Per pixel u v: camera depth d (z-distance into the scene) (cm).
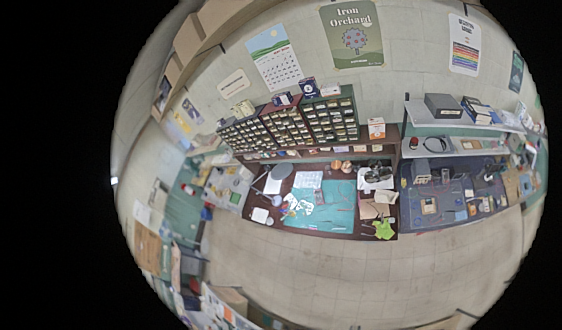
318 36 54.4
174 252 106.7
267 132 99.4
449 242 115.2
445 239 120.2
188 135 142.7
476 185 82.5
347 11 40.5
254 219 128.4
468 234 107.1
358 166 131.3
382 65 63.2
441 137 92.4
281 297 124.7
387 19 40.1
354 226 103.6
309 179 141.2
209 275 147.5
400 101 80.2
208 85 78.1
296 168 154.0
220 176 188.8
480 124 49.3
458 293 60.6
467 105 55.0
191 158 215.7
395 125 93.7
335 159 144.7
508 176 64.3
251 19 41.6
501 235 68.6
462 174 87.5
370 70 67.6
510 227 61.0
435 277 95.4
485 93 48.2
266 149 115.7
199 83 74.6
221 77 73.8
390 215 100.6
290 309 111.0
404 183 109.7
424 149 92.4
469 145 79.2
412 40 45.9
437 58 48.7
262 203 138.1
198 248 185.5
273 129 97.4
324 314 102.4
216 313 47.7
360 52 59.5
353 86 78.4
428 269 106.6
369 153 106.2
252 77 76.7
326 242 166.9
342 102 75.7
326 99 71.1
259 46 57.9
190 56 34.6
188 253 134.6
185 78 56.7
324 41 56.7
